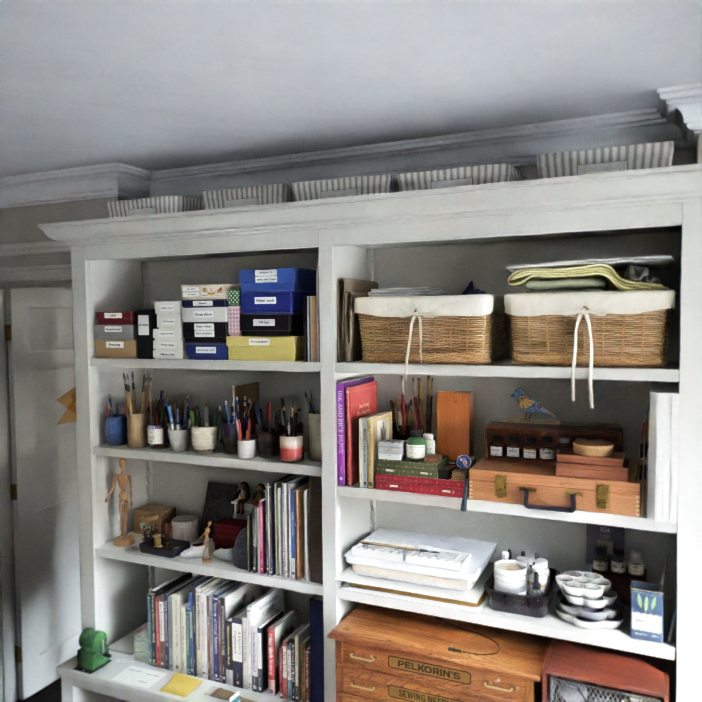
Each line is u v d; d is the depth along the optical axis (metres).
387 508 2.220
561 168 1.695
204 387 2.496
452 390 1.978
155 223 2.097
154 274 2.563
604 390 1.926
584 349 1.677
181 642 2.238
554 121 1.960
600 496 1.661
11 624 3.301
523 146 2.053
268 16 1.262
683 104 1.708
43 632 3.437
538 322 1.722
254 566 2.103
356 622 1.968
